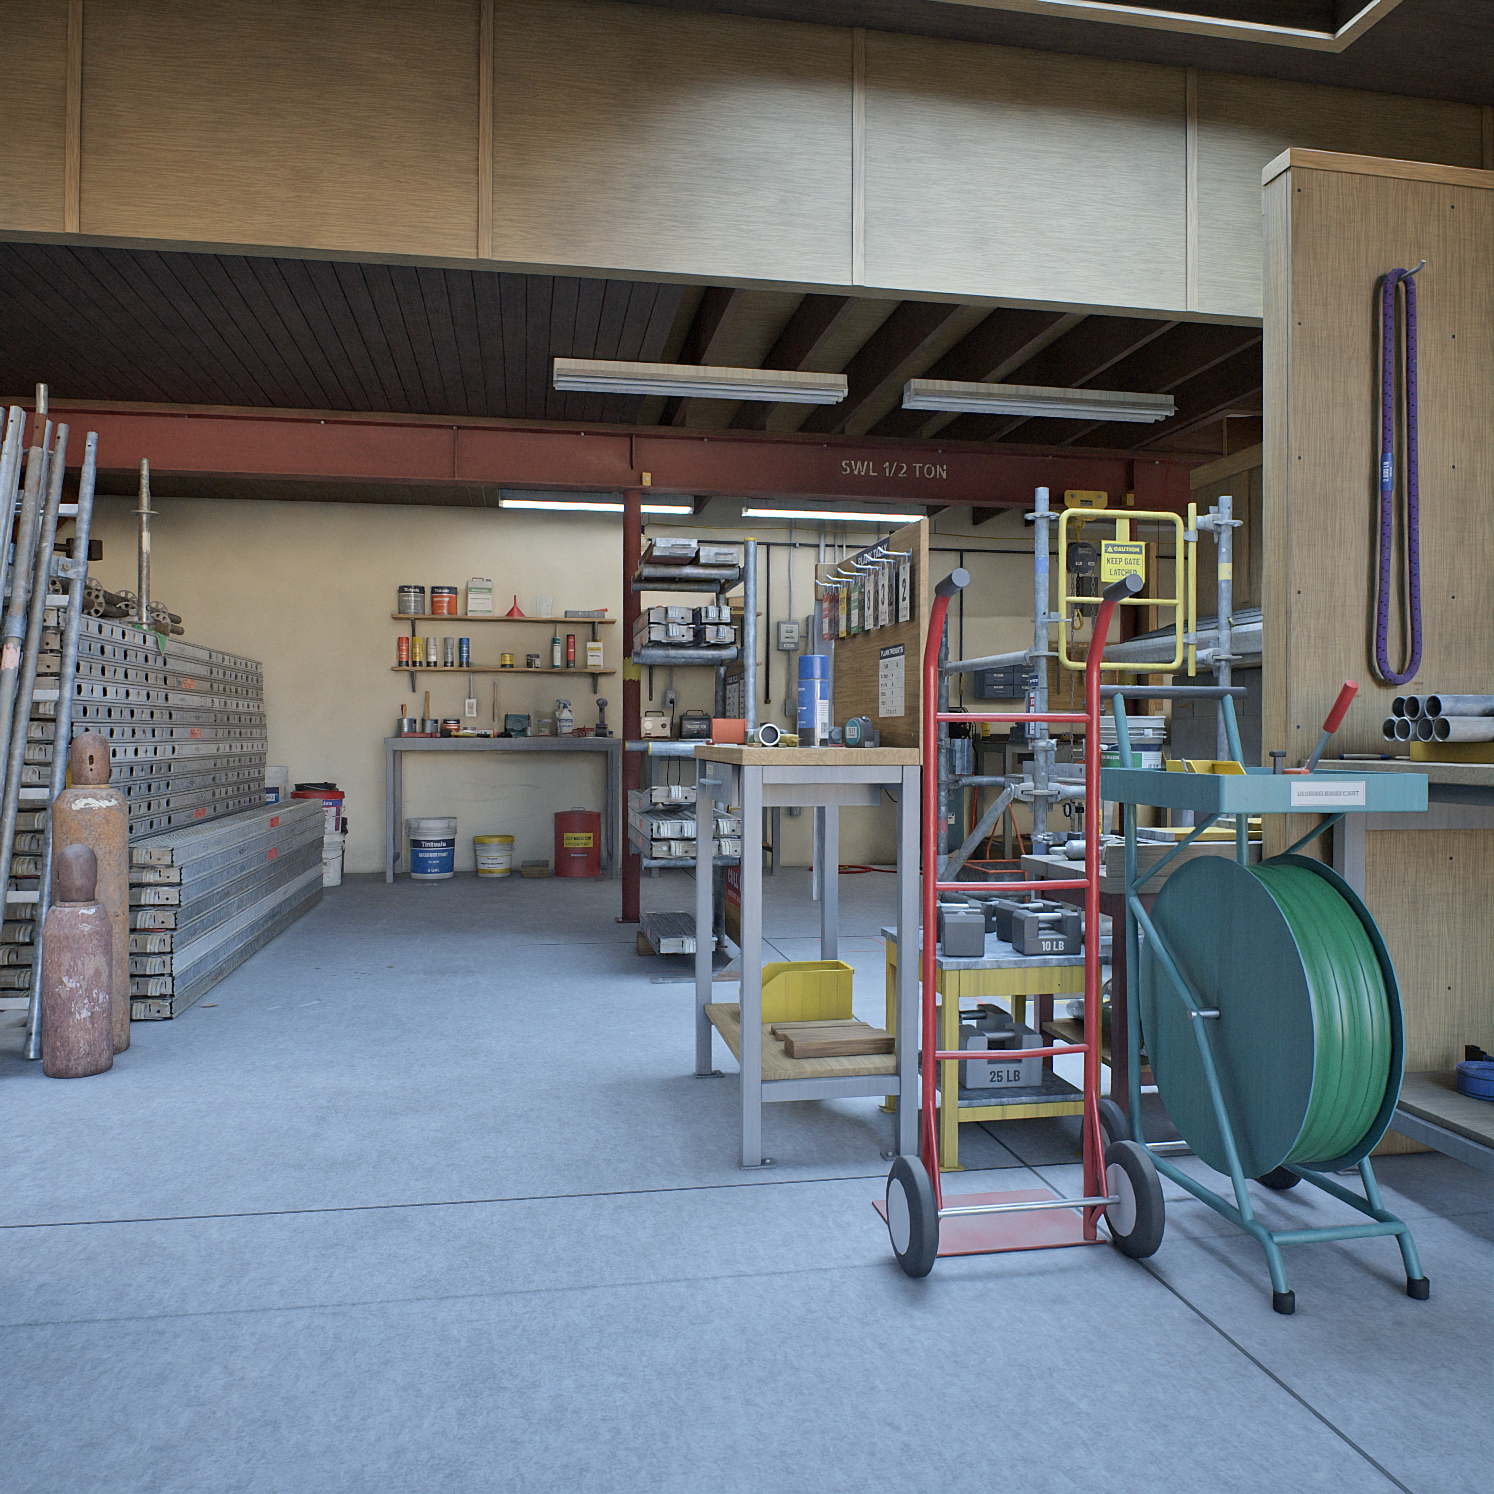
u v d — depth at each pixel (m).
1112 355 4.950
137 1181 2.516
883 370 5.271
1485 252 2.715
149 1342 1.847
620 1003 4.237
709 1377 1.765
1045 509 4.423
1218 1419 1.652
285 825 5.806
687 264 3.993
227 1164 2.624
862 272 4.092
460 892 7.170
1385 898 2.683
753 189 4.030
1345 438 2.654
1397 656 2.682
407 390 5.443
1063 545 4.448
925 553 2.675
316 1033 3.783
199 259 3.917
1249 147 4.357
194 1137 2.797
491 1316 1.947
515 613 8.157
